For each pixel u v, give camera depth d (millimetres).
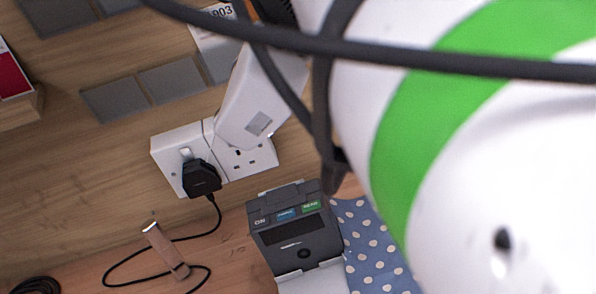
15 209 1004
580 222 189
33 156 950
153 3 255
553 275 190
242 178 1056
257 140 644
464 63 200
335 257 965
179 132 960
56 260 1088
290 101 337
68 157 963
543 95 208
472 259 213
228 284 1004
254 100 612
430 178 227
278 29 220
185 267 1016
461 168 217
